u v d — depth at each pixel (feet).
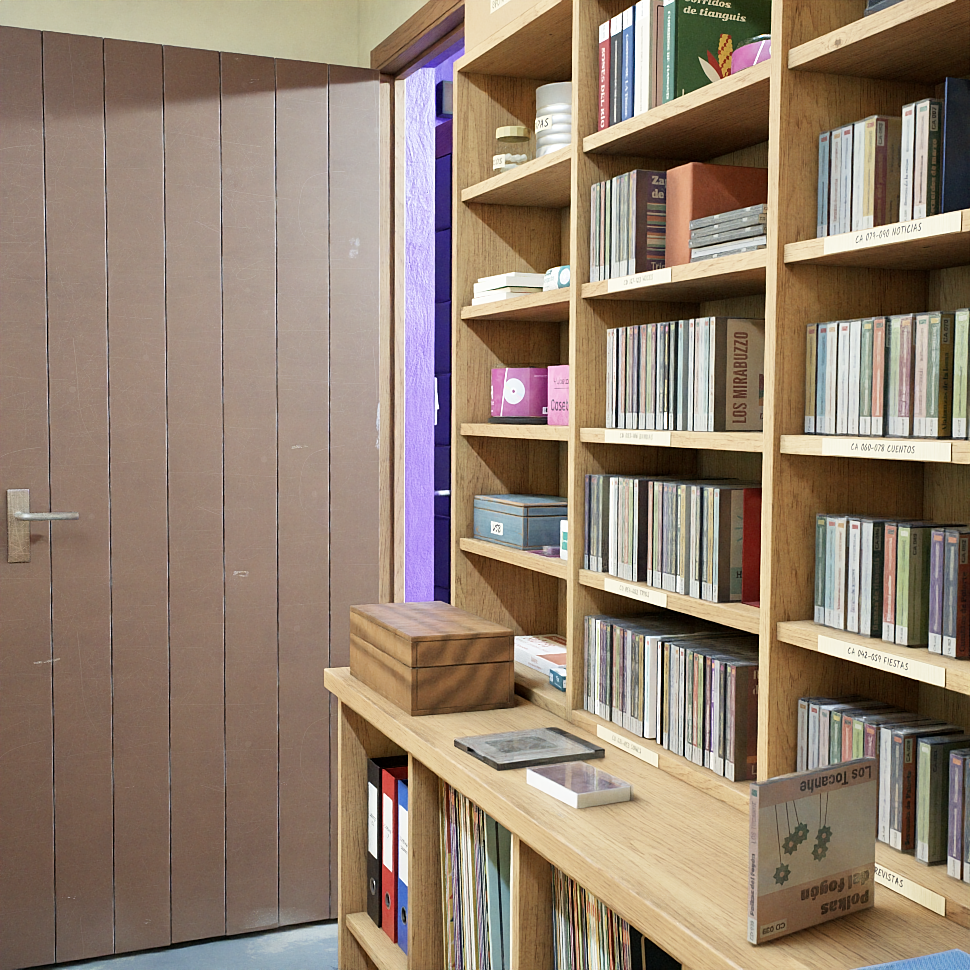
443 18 8.836
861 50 3.965
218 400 9.743
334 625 10.204
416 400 10.559
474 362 6.978
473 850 5.445
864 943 3.375
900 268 4.363
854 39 3.876
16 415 9.187
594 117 5.566
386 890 6.622
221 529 9.808
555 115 6.205
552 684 6.179
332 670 6.816
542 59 6.609
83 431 9.372
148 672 9.654
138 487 9.548
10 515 9.197
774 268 4.224
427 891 5.813
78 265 9.294
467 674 5.890
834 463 4.342
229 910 10.003
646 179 5.185
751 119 4.907
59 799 9.456
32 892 9.420
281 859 10.144
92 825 9.559
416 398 10.558
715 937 3.404
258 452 9.885
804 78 4.211
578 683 5.697
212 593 9.809
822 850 3.471
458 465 6.979
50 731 9.403
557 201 6.863
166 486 9.628
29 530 9.255
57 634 9.383
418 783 5.768
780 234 4.213
